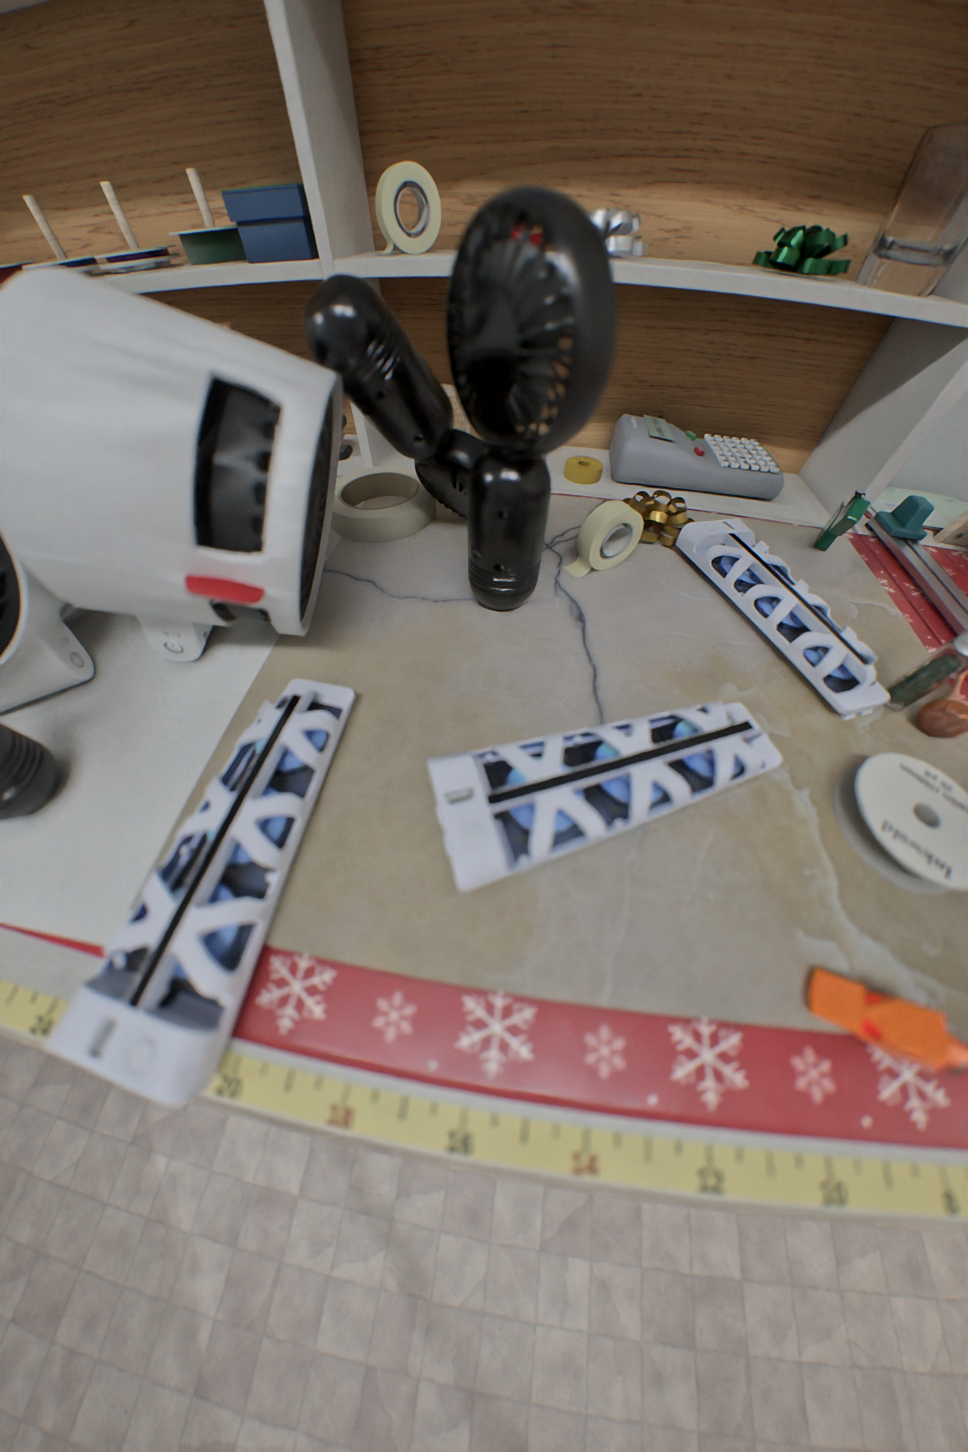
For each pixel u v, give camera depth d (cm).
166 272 29.8
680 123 25.3
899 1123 13.4
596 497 40.4
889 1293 57.8
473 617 29.4
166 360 13.9
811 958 16.7
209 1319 57.7
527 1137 13.7
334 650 27.6
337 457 27.1
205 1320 57.6
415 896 18.6
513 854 18.7
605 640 28.1
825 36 20.6
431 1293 60.4
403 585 31.6
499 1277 61.6
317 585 30.5
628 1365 55.0
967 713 21.3
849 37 20.4
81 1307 57.4
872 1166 12.7
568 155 27.8
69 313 12.7
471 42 23.5
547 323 15.0
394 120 27.2
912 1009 13.7
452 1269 62.2
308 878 19.0
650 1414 51.7
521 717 24.4
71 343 12.6
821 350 35.3
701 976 16.5
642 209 29.7
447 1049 15.3
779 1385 52.7
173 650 26.0
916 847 17.6
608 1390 53.4
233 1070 14.7
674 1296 59.5
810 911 17.9
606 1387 53.6
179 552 16.6
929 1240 61.3
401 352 20.6
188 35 24.0
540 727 24.0
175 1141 71.5
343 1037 15.5
